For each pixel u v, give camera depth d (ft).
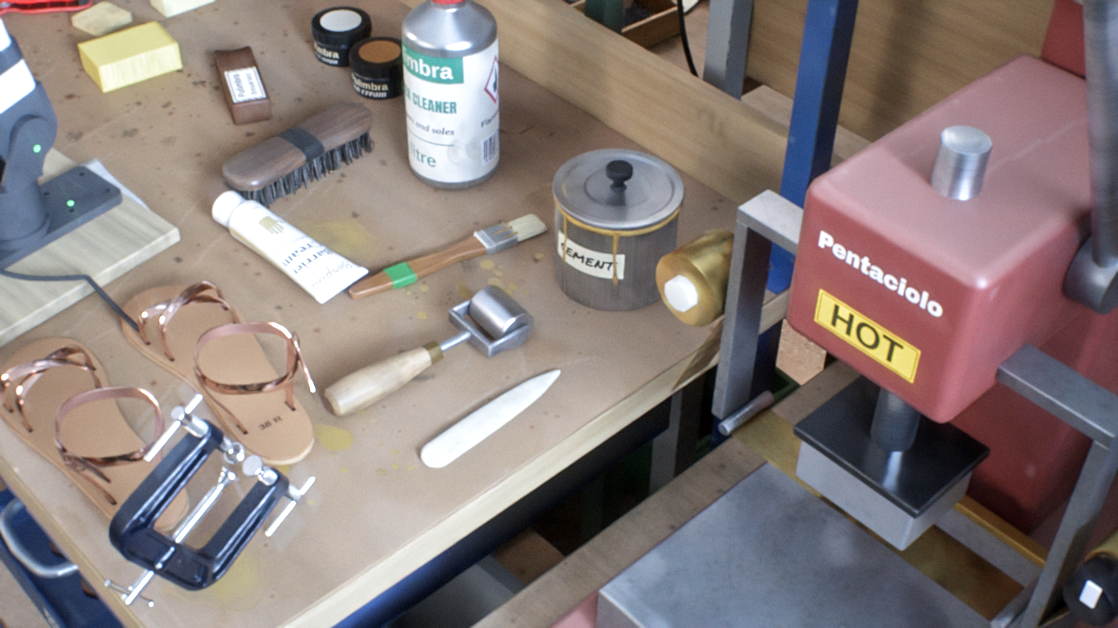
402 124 4.791
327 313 4.064
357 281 4.172
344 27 5.001
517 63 5.023
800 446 3.260
